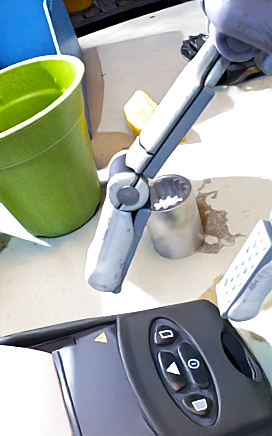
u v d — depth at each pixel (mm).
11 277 335
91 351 216
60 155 300
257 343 244
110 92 508
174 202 303
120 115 463
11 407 177
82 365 211
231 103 424
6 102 355
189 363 210
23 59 634
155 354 214
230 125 398
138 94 454
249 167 351
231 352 227
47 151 290
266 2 87
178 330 228
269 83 434
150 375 203
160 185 299
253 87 436
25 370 197
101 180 391
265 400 196
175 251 299
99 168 404
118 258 141
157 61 536
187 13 640
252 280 149
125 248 138
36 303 310
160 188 301
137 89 495
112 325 228
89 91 525
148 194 127
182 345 218
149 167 123
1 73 343
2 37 605
